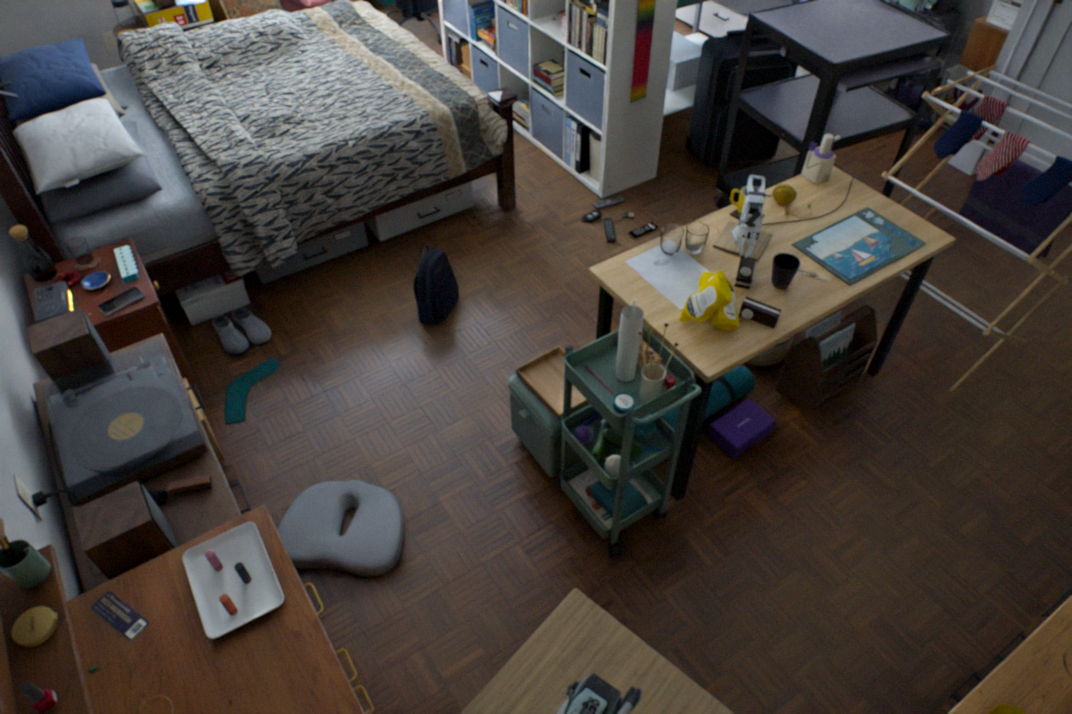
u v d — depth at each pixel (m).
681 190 4.179
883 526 2.704
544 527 2.709
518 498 2.795
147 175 3.055
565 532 2.695
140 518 1.694
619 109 3.766
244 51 3.899
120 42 3.870
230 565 1.664
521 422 2.820
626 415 2.089
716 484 2.834
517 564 2.608
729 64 3.845
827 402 3.111
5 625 1.298
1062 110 3.766
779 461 2.905
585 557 2.626
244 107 3.526
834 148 3.287
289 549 2.579
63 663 1.252
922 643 2.405
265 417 3.065
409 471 2.880
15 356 2.287
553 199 4.121
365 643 2.414
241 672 1.504
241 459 2.919
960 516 2.730
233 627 1.560
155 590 1.626
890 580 2.558
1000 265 3.725
